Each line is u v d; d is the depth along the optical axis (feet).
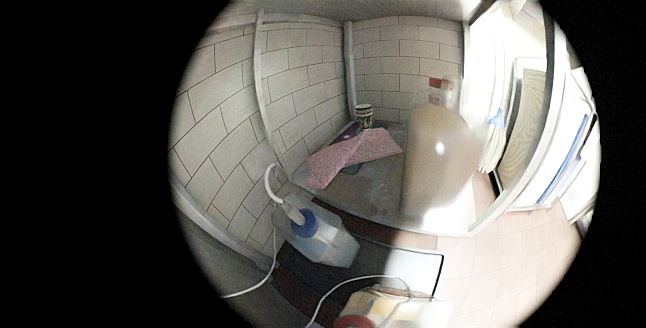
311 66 1.277
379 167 1.425
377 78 2.019
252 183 0.786
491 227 1.235
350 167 1.417
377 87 2.126
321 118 1.837
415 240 1.371
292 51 0.849
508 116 1.371
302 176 1.305
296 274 0.717
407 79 1.880
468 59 1.156
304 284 0.614
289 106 1.190
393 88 2.054
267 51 0.513
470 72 1.274
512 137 1.387
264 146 0.949
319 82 1.554
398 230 1.509
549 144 0.370
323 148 1.752
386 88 2.091
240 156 0.618
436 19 0.976
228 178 0.439
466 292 0.523
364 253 1.160
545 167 0.557
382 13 1.032
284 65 0.859
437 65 1.558
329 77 1.716
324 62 1.472
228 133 0.422
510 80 1.037
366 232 1.491
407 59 1.657
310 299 0.493
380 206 1.041
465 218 0.859
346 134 2.029
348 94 2.170
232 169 0.505
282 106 1.084
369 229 1.529
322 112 1.824
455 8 0.480
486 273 0.637
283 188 1.280
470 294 0.463
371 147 1.692
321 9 0.571
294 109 1.283
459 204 0.985
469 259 0.958
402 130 2.104
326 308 0.444
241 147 0.624
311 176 1.290
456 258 1.039
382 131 1.976
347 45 1.556
